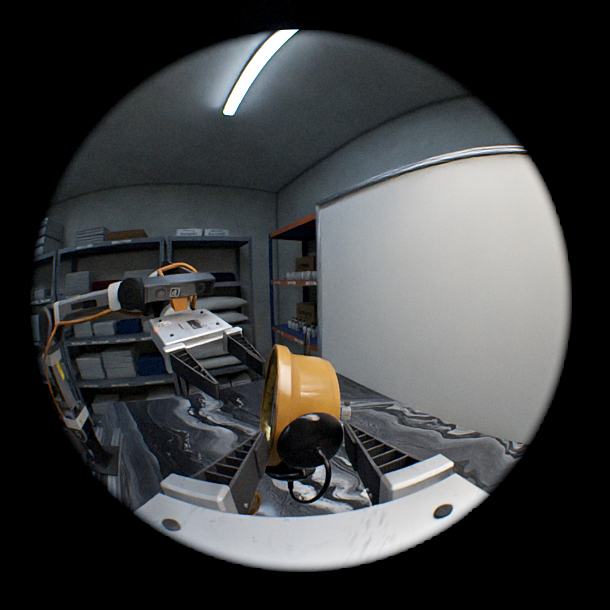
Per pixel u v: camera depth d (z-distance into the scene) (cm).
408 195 62.4
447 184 48.8
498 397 37.8
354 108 94.6
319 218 106.1
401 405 69.2
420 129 85.0
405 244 67.0
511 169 26.8
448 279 54.6
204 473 6.7
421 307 63.9
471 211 44.2
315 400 14.6
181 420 59.9
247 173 192.9
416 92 63.2
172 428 54.3
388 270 74.6
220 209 218.6
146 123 75.5
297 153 159.5
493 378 40.6
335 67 57.1
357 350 91.5
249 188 233.4
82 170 78.7
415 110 81.4
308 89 78.7
